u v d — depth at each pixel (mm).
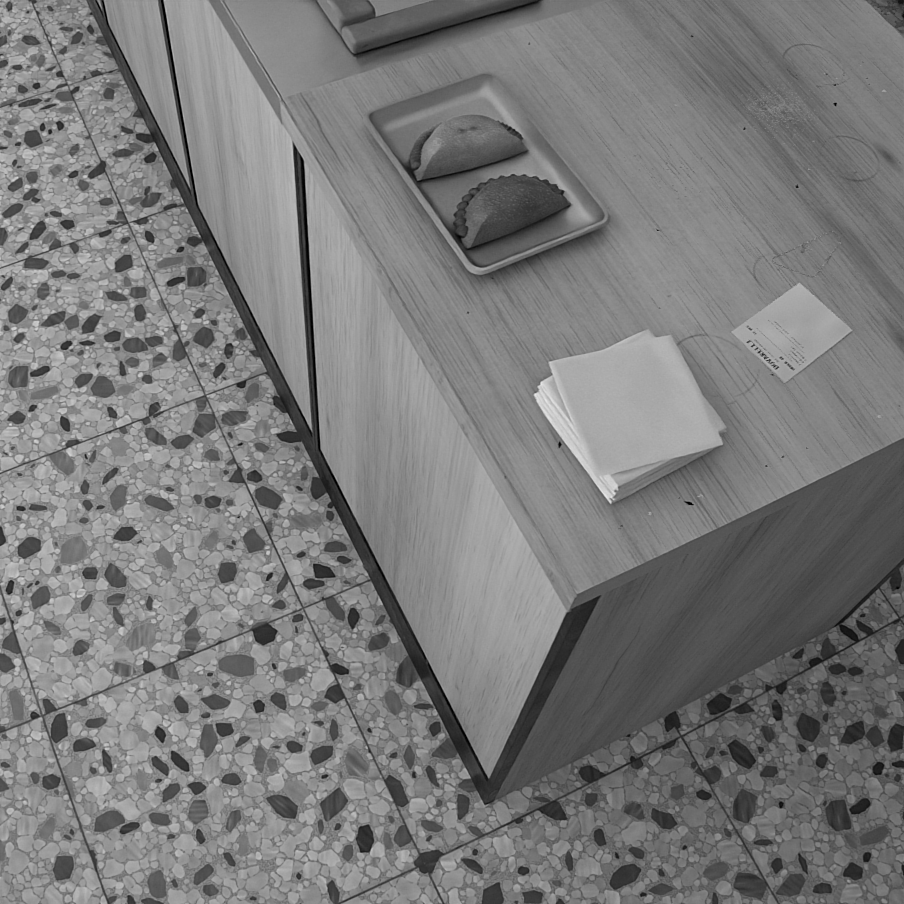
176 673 1787
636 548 932
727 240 1106
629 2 1294
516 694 1268
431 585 1467
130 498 1948
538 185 1097
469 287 1071
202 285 2188
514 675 1246
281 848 1646
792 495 970
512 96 1178
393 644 1817
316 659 1802
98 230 2259
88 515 1930
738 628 1398
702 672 1560
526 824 1668
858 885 1613
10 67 2512
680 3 1296
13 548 1895
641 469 934
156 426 2023
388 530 1593
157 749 1722
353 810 1678
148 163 2355
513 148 1145
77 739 1727
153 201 2299
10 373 2079
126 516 1930
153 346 2113
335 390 1579
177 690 1772
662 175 1150
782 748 1728
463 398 1007
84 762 1708
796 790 1692
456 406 1019
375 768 1712
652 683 1441
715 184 1145
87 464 1981
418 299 1063
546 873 1630
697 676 1569
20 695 1762
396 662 1801
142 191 2314
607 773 1709
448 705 1640
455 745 1721
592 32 1264
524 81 1219
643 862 1638
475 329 1046
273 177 1453
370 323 1269
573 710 1343
